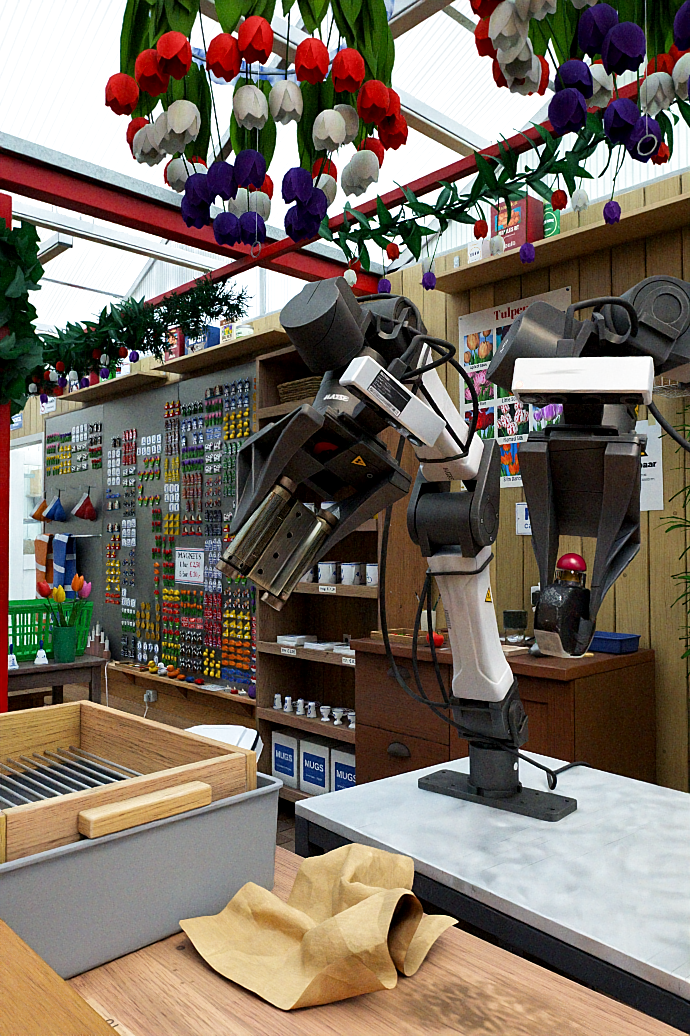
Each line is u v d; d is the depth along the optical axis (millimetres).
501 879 757
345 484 696
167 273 4858
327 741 3349
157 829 673
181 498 4580
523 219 2682
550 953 681
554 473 566
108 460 5251
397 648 2563
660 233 2515
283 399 3521
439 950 665
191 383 4521
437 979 621
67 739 999
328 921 622
